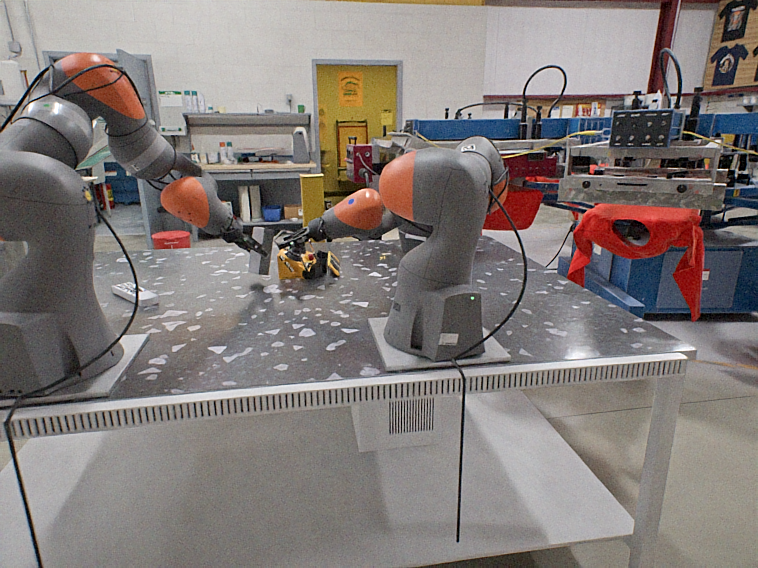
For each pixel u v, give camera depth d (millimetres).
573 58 9954
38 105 1066
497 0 9368
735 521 1705
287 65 6059
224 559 1282
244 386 999
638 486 1859
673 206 2019
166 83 5873
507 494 1493
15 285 947
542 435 1773
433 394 1037
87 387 979
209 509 1447
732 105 10002
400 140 3067
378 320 1298
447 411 1924
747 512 1744
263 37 5926
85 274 1014
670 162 3204
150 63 5773
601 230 2259
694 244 2139
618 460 2000
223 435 1790
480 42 6414
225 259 1976
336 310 1410
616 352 1135
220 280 1702
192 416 963
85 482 1570
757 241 3322
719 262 3248
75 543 1344
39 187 910
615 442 2112
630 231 2278
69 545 1338
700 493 1828
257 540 1337
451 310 1037
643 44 10146
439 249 1057
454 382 1040
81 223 969
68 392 962
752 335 3172
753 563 1548
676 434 2168
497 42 9584
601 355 1121
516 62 9761
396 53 6257
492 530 1362
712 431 2191
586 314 1364
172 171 6155
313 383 1013
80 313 1009
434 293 1063
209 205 1492
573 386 2561
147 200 5397
